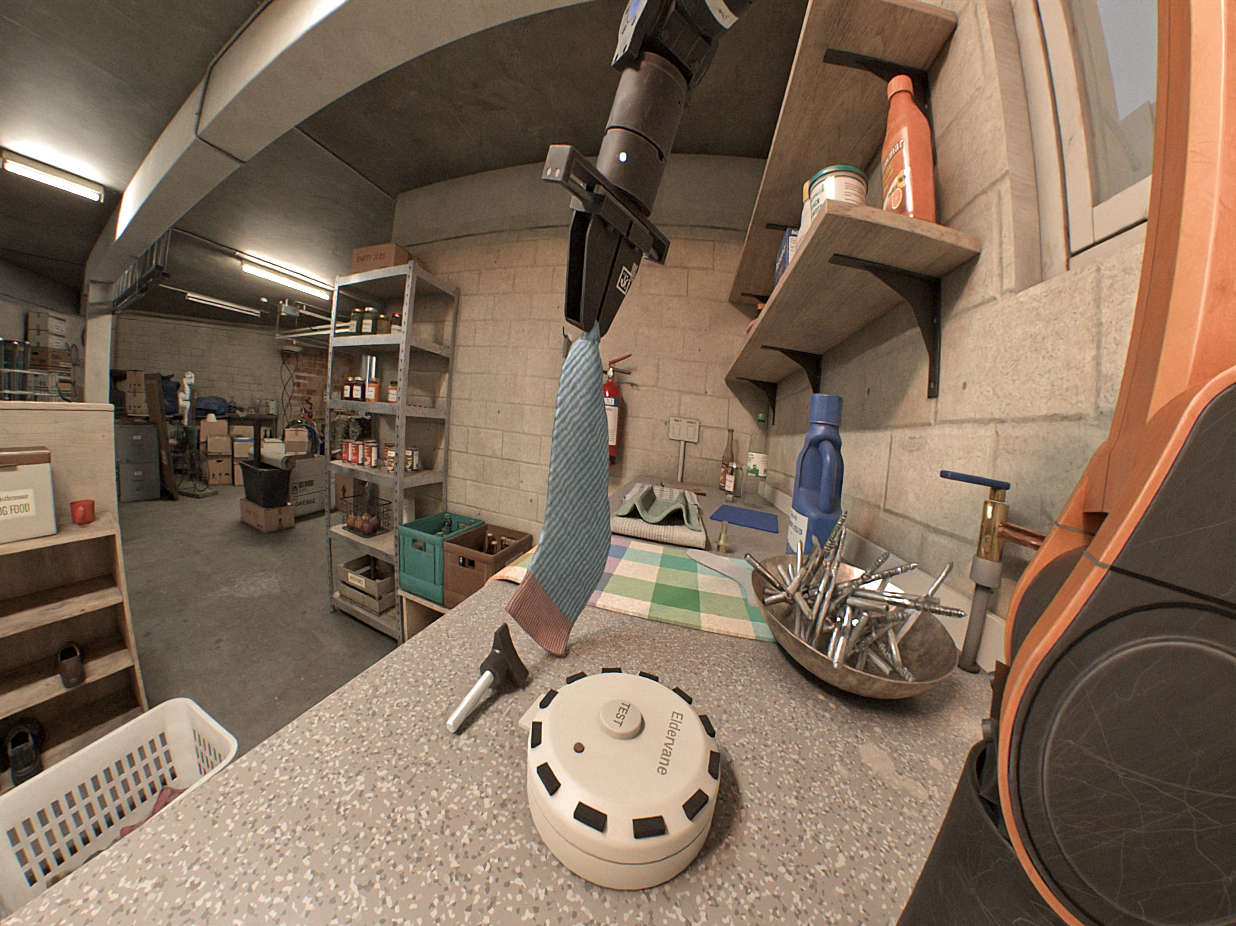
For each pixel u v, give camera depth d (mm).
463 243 1879
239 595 1622
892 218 341
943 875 64
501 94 1293
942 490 393
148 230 1315
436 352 1776
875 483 587
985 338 315
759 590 359
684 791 139
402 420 1579
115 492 740
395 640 1729
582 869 125
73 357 2477
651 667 290
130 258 1564
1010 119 244
